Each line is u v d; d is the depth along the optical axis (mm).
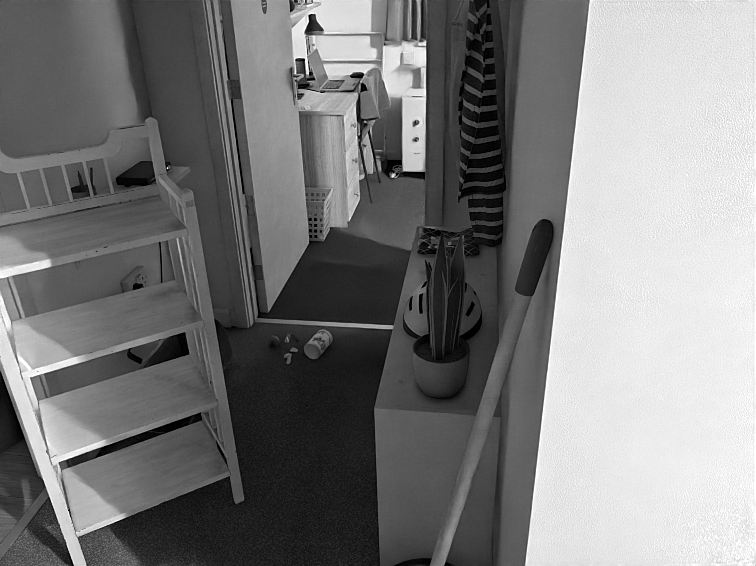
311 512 2135
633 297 725
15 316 1974
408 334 1698
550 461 850
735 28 589
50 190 2093
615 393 787
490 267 2094
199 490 2233
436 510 1610
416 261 2146
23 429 2206
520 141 1463
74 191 2114
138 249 2662
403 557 1706
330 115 3875
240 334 3103
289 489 2226
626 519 877
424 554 1689
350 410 2587
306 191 4096
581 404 801
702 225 677
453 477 1552
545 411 814
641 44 606
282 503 2172
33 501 2208
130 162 2570
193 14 2498
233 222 2892
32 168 1717
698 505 849
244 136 2848
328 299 3379
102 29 2341
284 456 2368
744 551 874
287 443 2428
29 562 1991
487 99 1772
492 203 1879
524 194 1275
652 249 696
